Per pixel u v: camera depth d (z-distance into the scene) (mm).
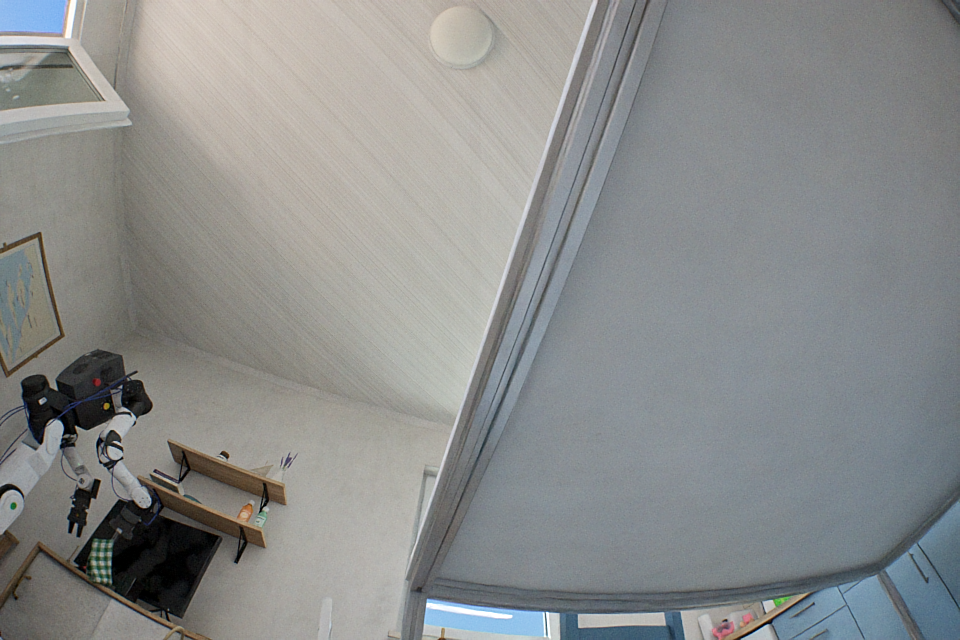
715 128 274
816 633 1070
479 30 1497
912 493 612
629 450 466
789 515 581
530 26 1551
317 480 2099
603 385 413
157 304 2377
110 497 1386
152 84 1581
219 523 1522
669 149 287
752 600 749
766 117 262
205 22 1437
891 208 286
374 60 1642
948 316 348
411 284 2283
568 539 579
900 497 611
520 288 317
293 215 2065
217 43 1515
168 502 1488
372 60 1641
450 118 1804
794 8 205
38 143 1111
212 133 1787
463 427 448
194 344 2554
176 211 2020
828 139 263
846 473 524
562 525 556
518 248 338
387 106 1768
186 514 1525
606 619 1803
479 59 1626
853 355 388
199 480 1756
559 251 306
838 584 807
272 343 2524
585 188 275
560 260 304
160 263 2206
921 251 305
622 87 234
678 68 251
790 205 301
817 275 336
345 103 1753
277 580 1491
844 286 340
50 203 1348
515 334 339
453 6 1503
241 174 1926
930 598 649
